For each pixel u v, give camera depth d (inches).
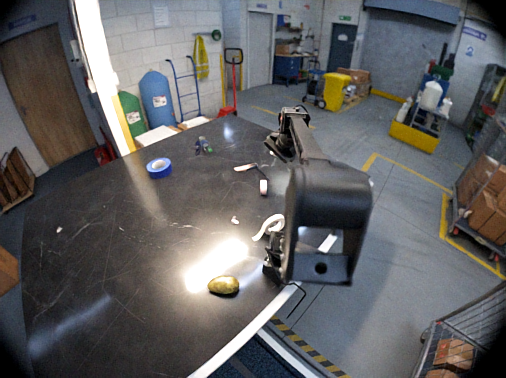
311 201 7.33
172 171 43.22
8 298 36.10
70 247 26.96
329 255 8.38
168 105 94.47
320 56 240.21
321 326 40.76
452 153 106.92
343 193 7.25
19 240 54.31
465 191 57.16
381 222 64.77
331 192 7.30
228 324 20.39
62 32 65.40
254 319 21.23
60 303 19.58
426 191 76.80
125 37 73.76
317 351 36.26
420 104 98.16
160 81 84.96
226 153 48.66
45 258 24.57
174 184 39.78
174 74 94.28
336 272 8.16
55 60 72.05
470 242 52.73
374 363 31.88
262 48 187.46
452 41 118.83
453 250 51.73
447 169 91.14
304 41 222.75
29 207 33.39
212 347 18.28
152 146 52.33
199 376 15.80
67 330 17.04
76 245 27.41
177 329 19.62
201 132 58.04
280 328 41.12
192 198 36.66
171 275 25.03
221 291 22.61
